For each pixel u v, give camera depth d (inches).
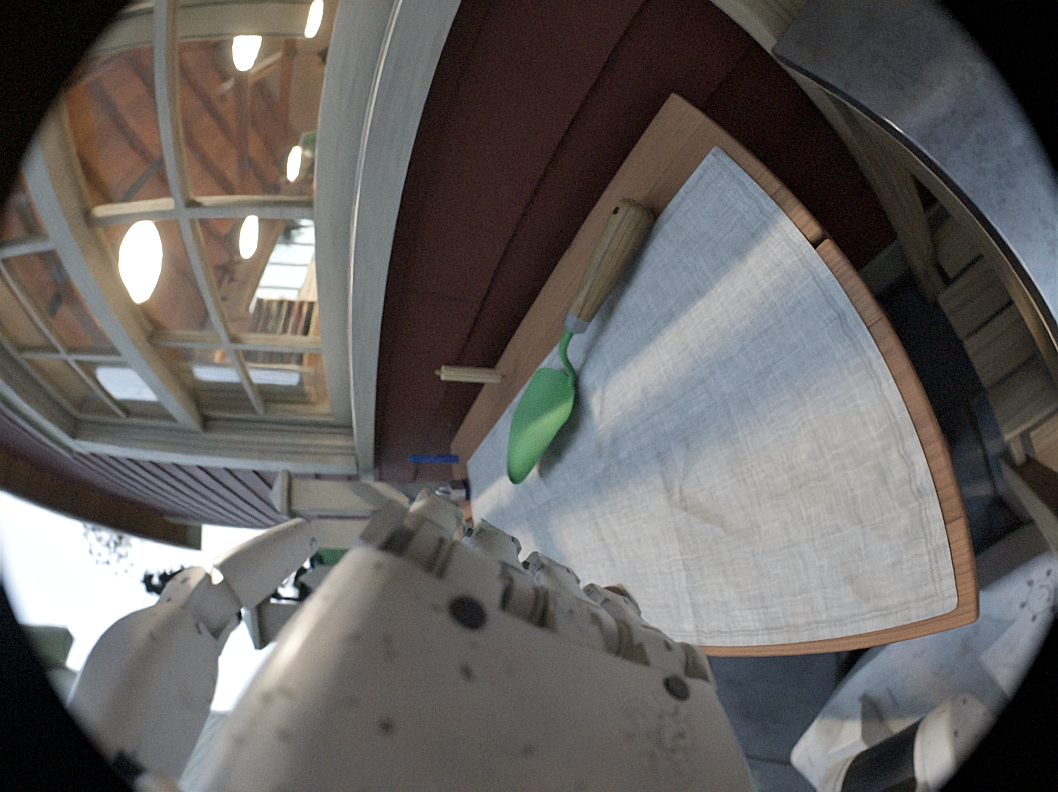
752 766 23.12
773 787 19.05
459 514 3.89
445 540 2.47
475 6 5.91
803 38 3.95
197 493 39.65
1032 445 6.21
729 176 6.88
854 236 15.32
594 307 10.61
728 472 7.08
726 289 7.28
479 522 4.27
